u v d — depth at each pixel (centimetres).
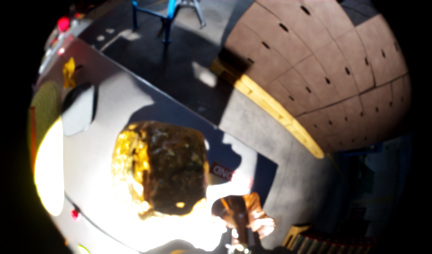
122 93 16.8
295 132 157.3
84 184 9.9
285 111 137.0
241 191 22.4
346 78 59.7
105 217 10.2
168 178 10.4
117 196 8.7
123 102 16.7
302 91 101.3
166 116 19.7
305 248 79.5
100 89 14.6
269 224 11.3
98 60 14.4
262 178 25.1
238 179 22.7
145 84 19.0
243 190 22.6
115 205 12.2
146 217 8.6
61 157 7.4
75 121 10.0
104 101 14.9
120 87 16.7
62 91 8.6
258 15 60.1
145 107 18.4
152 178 10.0
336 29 36.0
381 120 49.2
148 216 8.6
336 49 48.5
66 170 7.8
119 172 9.1
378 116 51.3
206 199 14.4
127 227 11.8
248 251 6.7
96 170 12.1
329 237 77.4
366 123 71.0
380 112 46.4
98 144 13.3
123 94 16.9
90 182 10.8
